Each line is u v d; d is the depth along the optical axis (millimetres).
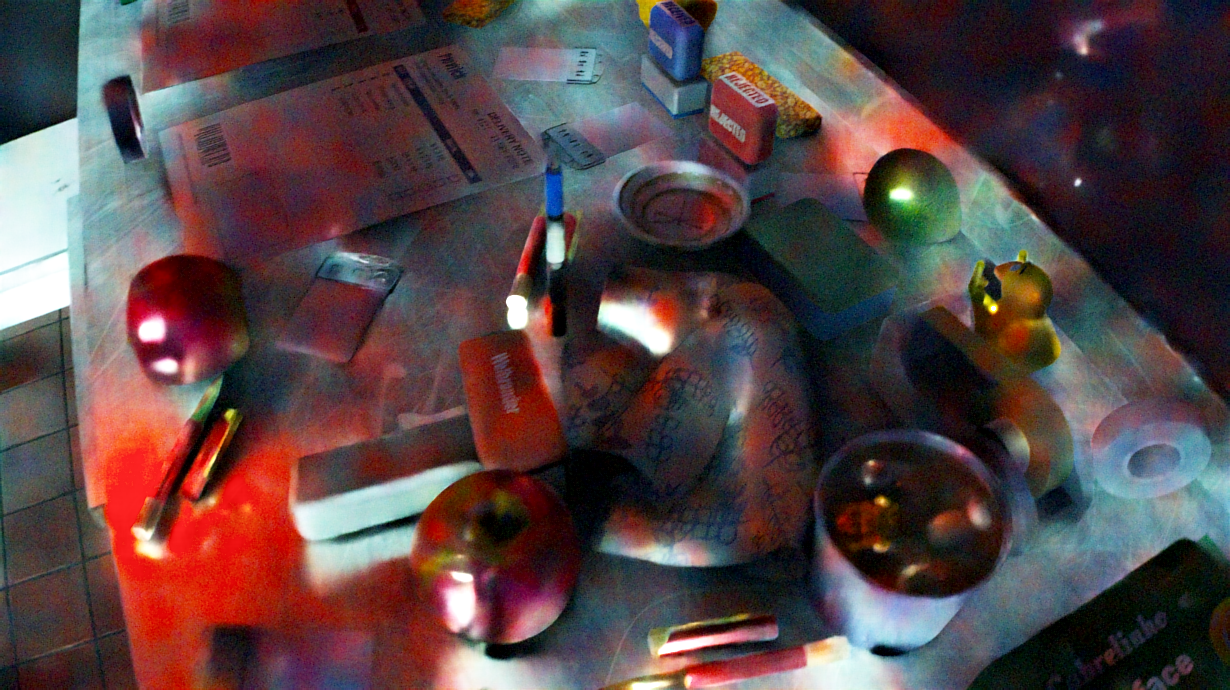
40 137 1724
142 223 683
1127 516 530
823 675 463
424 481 499
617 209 665
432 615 480
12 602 1402
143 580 481
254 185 713
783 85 802
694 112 788
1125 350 580
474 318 624
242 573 490
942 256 681
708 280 593
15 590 1418
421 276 649
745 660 457
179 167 729
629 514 517
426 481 499
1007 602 492
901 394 564
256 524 511
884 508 445
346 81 815
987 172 654
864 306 615
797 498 468
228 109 786
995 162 684
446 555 421
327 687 447
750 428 510
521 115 783
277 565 494
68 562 1467
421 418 534
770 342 511
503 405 526
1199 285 541
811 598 490
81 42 886
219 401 569
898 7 724
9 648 1343
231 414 551
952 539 439
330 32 877
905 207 620
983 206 668
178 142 753
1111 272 587
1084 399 592
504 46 860
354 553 502
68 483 1577
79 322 680
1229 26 458
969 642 476
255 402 570
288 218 686
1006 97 651
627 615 485
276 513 517
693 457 504
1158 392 562
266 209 693
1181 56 498
